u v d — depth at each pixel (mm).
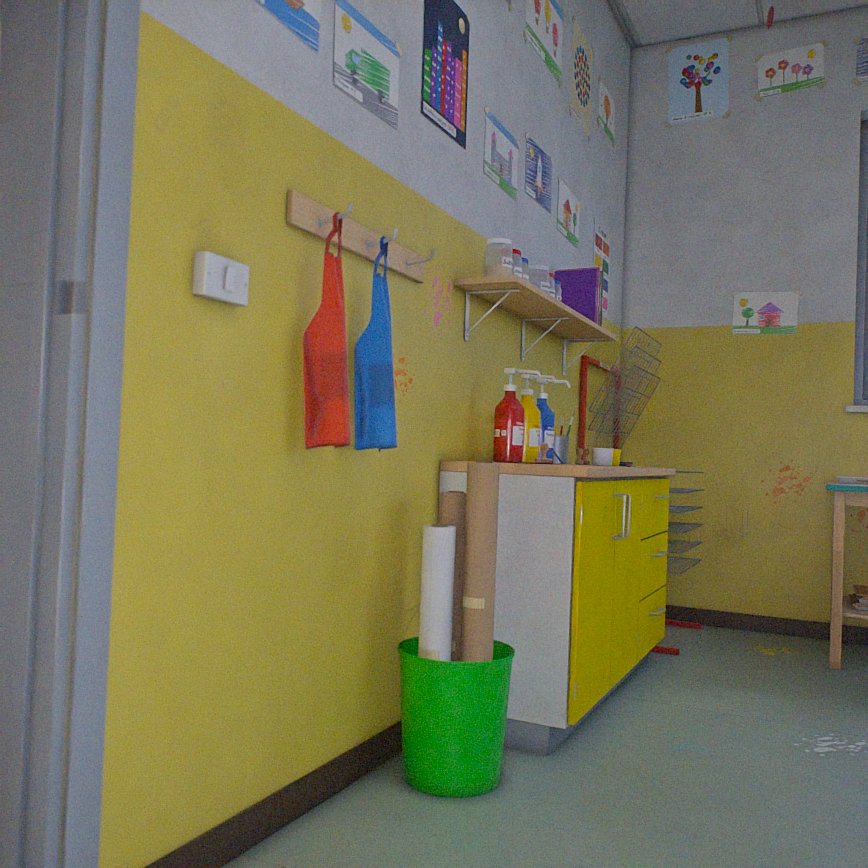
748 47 4094
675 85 4243
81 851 1249
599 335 3275
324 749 1864
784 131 4005
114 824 1320
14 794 1222
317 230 1759
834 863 1653
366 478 2002
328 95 1818
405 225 2150
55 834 1220
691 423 4141
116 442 1291
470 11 2491
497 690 1930
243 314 1575
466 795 1902
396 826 1742
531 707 2215
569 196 3429
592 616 2315
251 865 1555
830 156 3910
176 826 1446
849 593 3800
